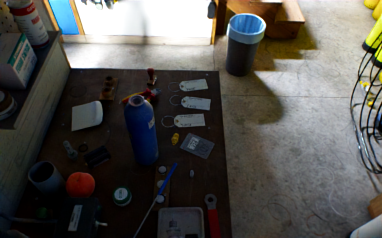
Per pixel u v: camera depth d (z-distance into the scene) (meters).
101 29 2.633
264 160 1.977
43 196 0.869
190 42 2.712
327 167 1.950
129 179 0.908
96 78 1.186
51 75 1.047
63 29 2.635
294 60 2.632
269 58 2.644
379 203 1.650
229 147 2.038
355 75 2.520
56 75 1.088
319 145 2.060
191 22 2.562
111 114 1.070
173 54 2.657
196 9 2.456
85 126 1.023
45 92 1.005
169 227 0.816
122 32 2.655
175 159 0.956
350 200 1.807
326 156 2.004
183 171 0.929
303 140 2.085
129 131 0.803
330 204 1.789
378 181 1.891
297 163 1.966
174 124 1.042
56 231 0.733
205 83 1.176
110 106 1.094
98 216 0.806
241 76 2.486
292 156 2.000
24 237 0.386
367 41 2.691
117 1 2.410
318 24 2.992
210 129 1.034
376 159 1.970
